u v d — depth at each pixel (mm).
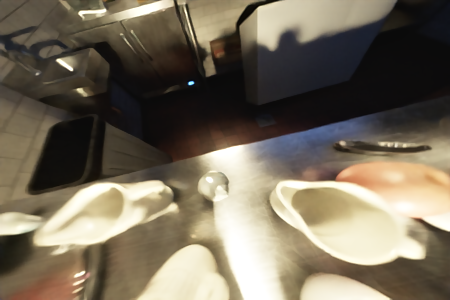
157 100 1700
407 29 1551
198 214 170
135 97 1518
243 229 156
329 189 107
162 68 1199
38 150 528
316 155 185
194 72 1315
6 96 503
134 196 102
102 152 529
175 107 1595
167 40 996
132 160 692
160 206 136
